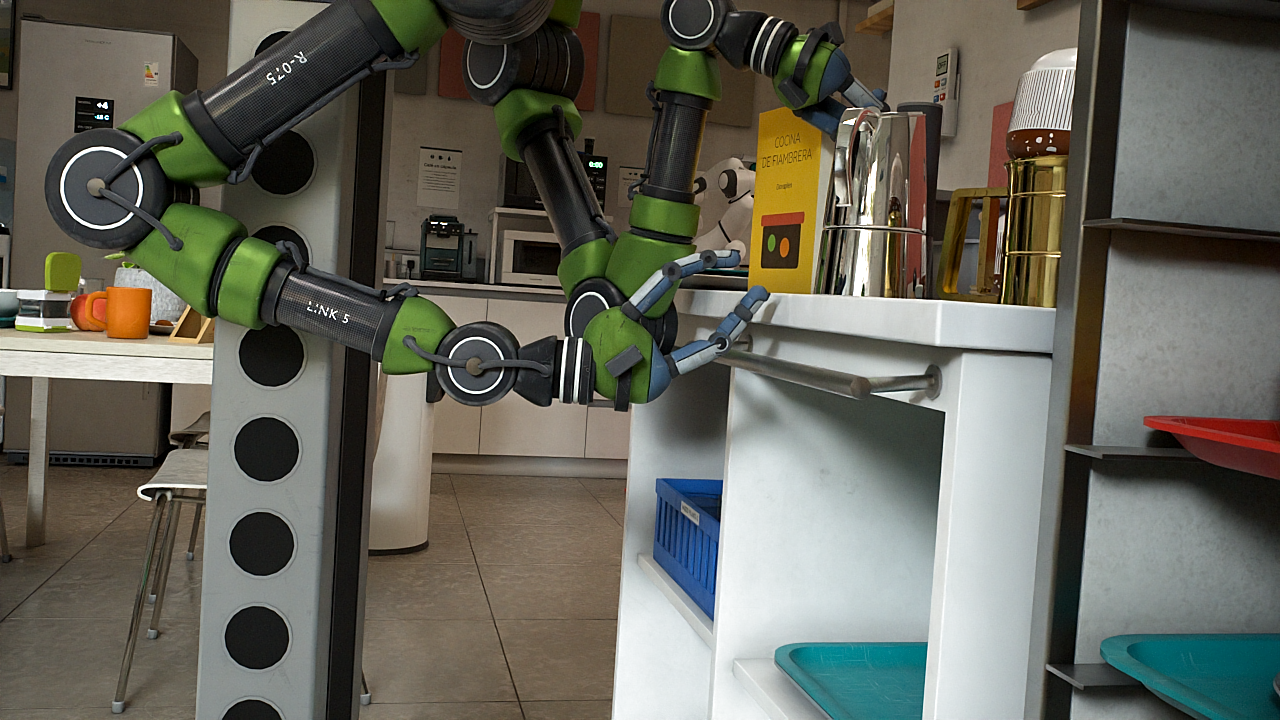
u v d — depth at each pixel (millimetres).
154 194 948
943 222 1496
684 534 1528
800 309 977
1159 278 725
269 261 973
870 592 1279
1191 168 726
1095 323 716
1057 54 847
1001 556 764
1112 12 707
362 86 1161
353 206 1156
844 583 1272
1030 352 760
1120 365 722
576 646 2851
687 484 1694
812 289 1282
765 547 1249
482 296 5263
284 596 1112
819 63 1159
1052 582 721
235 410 1102
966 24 1958
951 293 984
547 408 5307
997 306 742
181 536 3721
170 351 2070
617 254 1248
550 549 3884
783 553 1254
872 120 1042
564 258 1302
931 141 1237
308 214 1096
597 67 5876
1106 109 710
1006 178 1792
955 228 975
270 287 973
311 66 965
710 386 1737
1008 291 869
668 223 1217
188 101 966
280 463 1106
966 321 737
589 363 986
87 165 942
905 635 1292
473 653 2744
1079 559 723
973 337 739
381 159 1276
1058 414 723
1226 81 728
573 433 5341
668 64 1200
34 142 4682
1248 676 707
